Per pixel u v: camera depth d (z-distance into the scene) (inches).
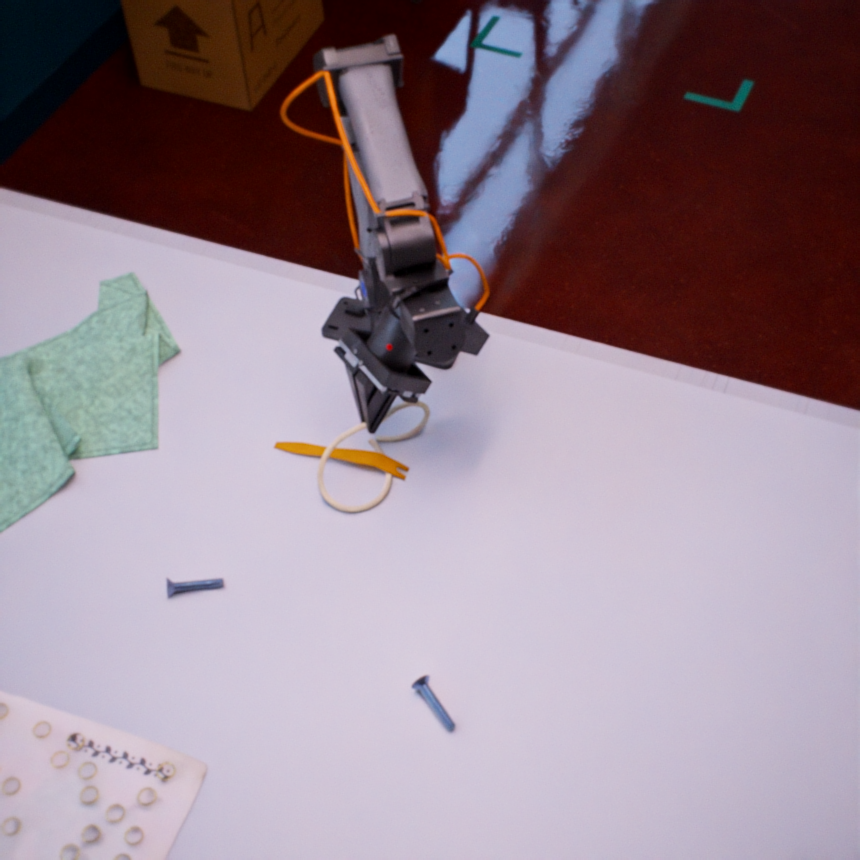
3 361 74.21
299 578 65.00
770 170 130.28
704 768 58.29
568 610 63.41
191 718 60.57
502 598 63.93
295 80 141.48
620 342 117.04
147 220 128.76
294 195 130.26
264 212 128.89
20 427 69.86
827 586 63.75
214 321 75.76
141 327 74.59
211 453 69.92
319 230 127.08
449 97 138.85
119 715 60.78
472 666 61.74
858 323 117.53
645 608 63.33
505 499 67.49
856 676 60.78
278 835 57.05
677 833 56.54
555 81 139.93
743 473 68.01
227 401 72.07
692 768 58.31
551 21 146.48
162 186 131.74
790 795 57.40
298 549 66.04
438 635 62.80
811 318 118.08
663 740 59.17
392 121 62.78
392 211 61.34
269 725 60.24
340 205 129.15
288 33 141.12
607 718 59.91
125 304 75.74
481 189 129.90
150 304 76.54
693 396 71.23
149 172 133.10
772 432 69.57
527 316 119.31
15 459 69.38
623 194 128.81
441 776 58.47
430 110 137.63
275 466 69.25
